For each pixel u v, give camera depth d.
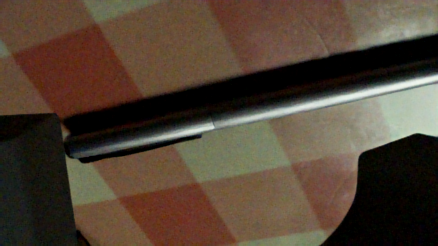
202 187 0.220
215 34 0.176
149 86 0.193
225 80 0.187
